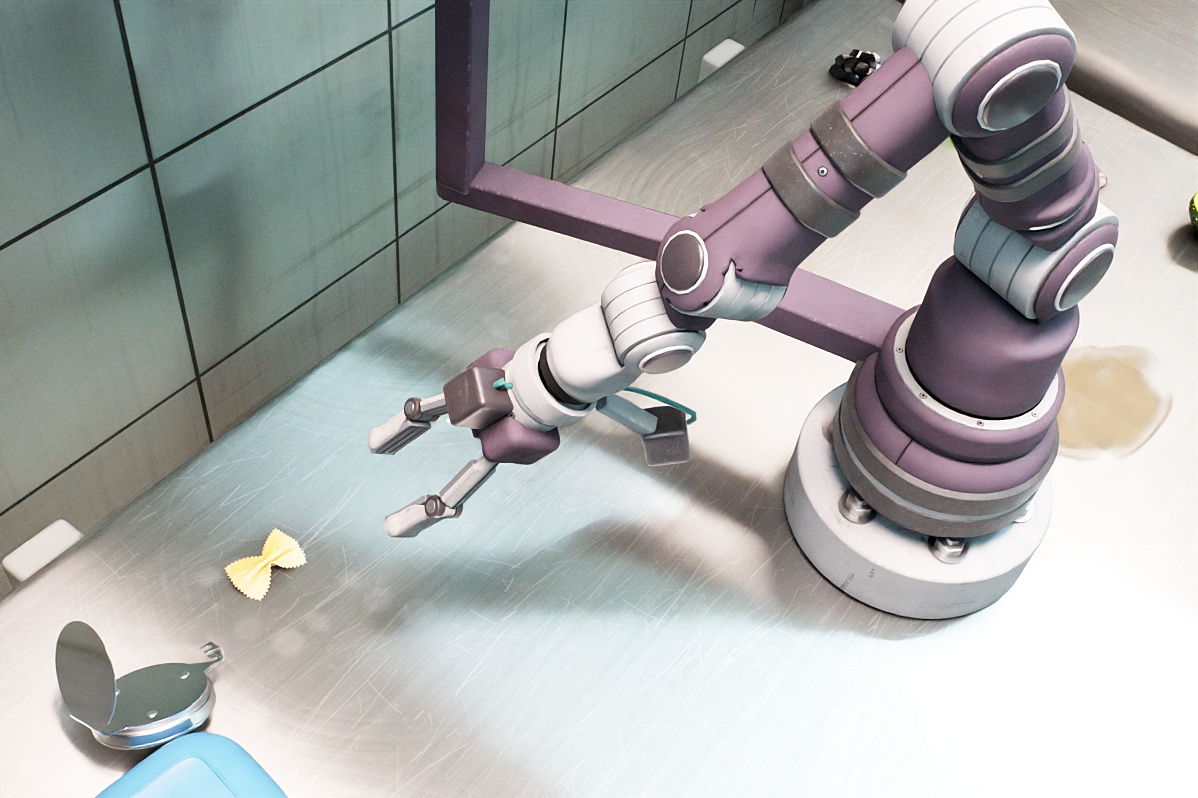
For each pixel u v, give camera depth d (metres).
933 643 0.821
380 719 0.733
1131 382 0.997
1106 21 1.218
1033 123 0.551
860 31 1.247
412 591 0.788
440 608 0.783
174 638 0.745
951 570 0.802
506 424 0.639
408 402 0.700
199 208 0.846
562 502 0.846
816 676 0.793
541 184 0.823
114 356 0.854
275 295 0.964
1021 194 0.597
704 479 0.876
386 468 0.842
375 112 0.946
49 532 0.787
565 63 1.132
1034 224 0.624
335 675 0.746
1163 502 0.926
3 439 0.811
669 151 1.089
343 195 0.967
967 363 0.717
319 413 0.862
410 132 0.995
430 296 0.943
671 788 0.733
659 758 0.744
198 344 0.920
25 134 0.701
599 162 1.068
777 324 0.826
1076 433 0.954
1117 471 0.938
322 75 0.876
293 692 0.735
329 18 0.851
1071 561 0.879
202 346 0.925
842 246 1.047
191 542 0.786
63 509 0.894
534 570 0.810
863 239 1.056
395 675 0.751
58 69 0.696
